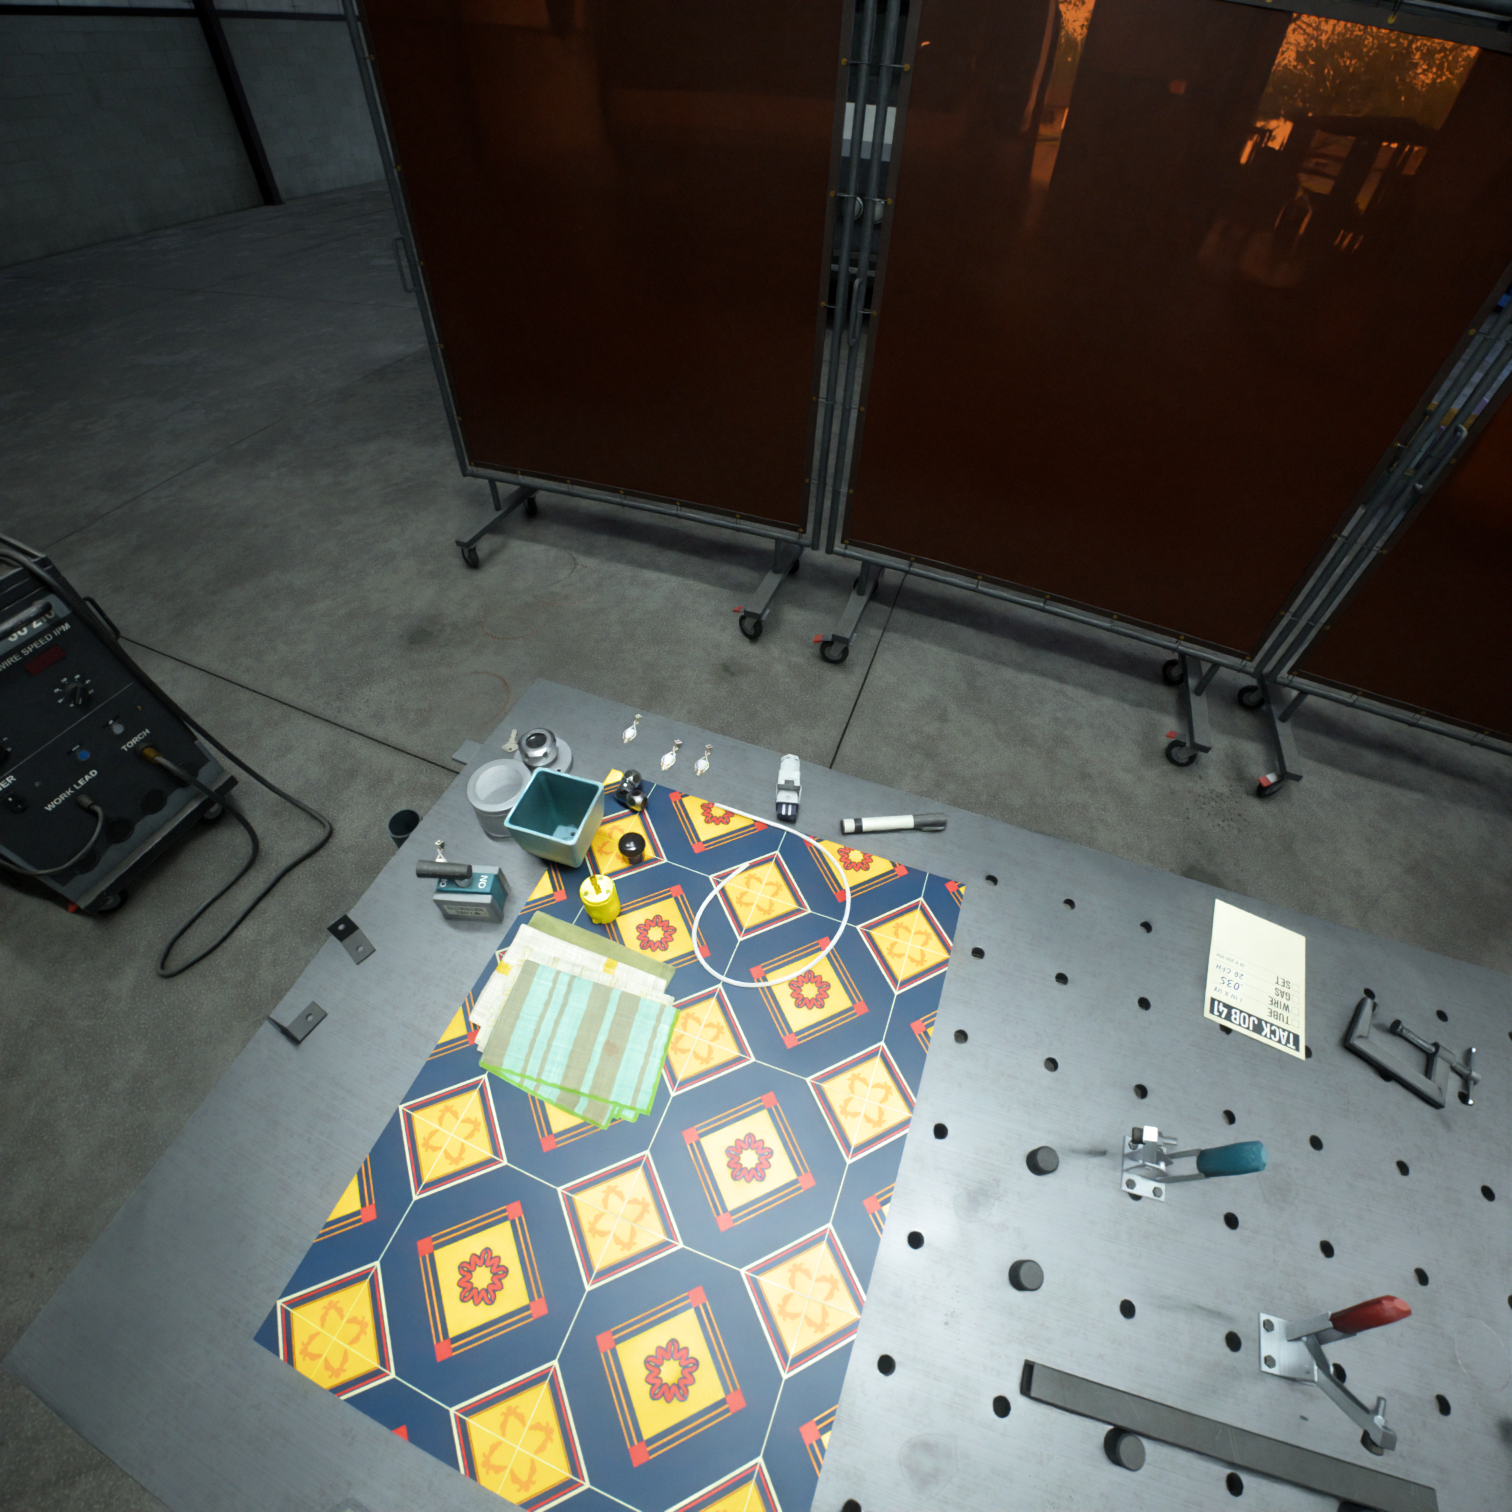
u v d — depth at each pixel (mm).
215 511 2850
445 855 789
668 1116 613
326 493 2973
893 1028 684
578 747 915
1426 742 2257
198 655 2195
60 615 1193
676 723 954
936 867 821
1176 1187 582
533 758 844
